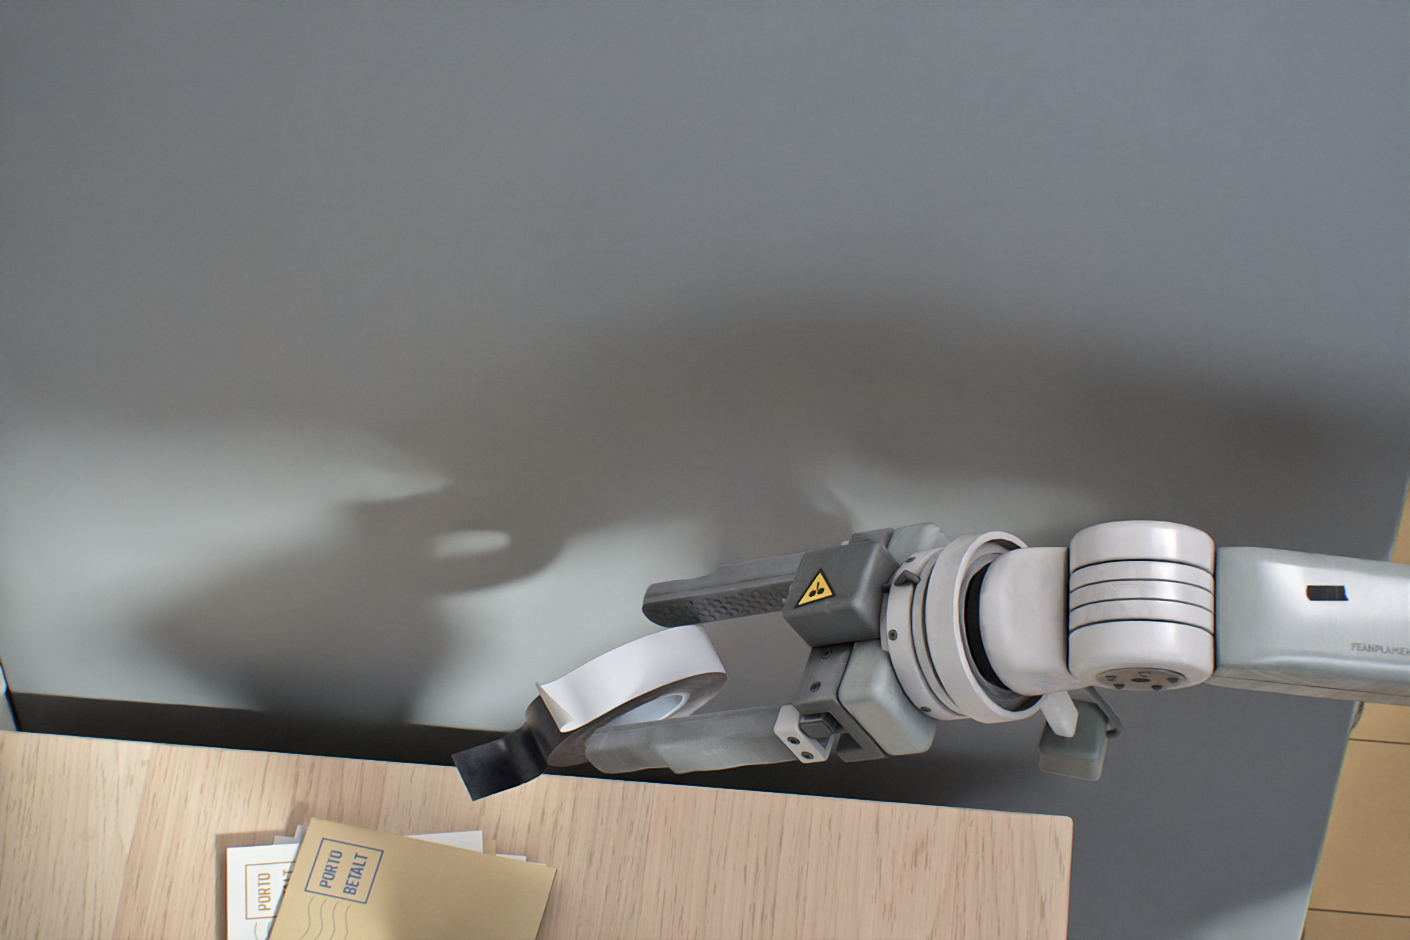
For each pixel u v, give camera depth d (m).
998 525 1.646
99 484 1.690
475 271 1.536
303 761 1.791
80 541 1.729
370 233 1.523
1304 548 1.637
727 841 1.764
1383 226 1.457
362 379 1.605
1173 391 1.555
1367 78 1.389
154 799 1.781
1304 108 1.406
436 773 1.786
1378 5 1.357
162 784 1.785
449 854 1.751
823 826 1.768
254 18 1.424
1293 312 1.505
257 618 1.768
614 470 1.641
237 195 1.511
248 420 1.638
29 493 1.701
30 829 1.773
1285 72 1.391
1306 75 1.391
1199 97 1.407
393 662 1.788
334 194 1.505
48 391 1.635
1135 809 1.830
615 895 1.749
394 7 1.411
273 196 1.510
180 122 1.478
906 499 1.637
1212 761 1.787
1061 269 1.498
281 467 1.665
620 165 1.472
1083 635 1.380
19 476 1.691
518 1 1.401
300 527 1.702
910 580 1.425
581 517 1.673
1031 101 1.418
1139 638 1.368
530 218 1.505
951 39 1.394
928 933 1.736
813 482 1.633
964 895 1.747
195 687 1.824
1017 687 1.414
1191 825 1.837
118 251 1.549
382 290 1.553
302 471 1.665
